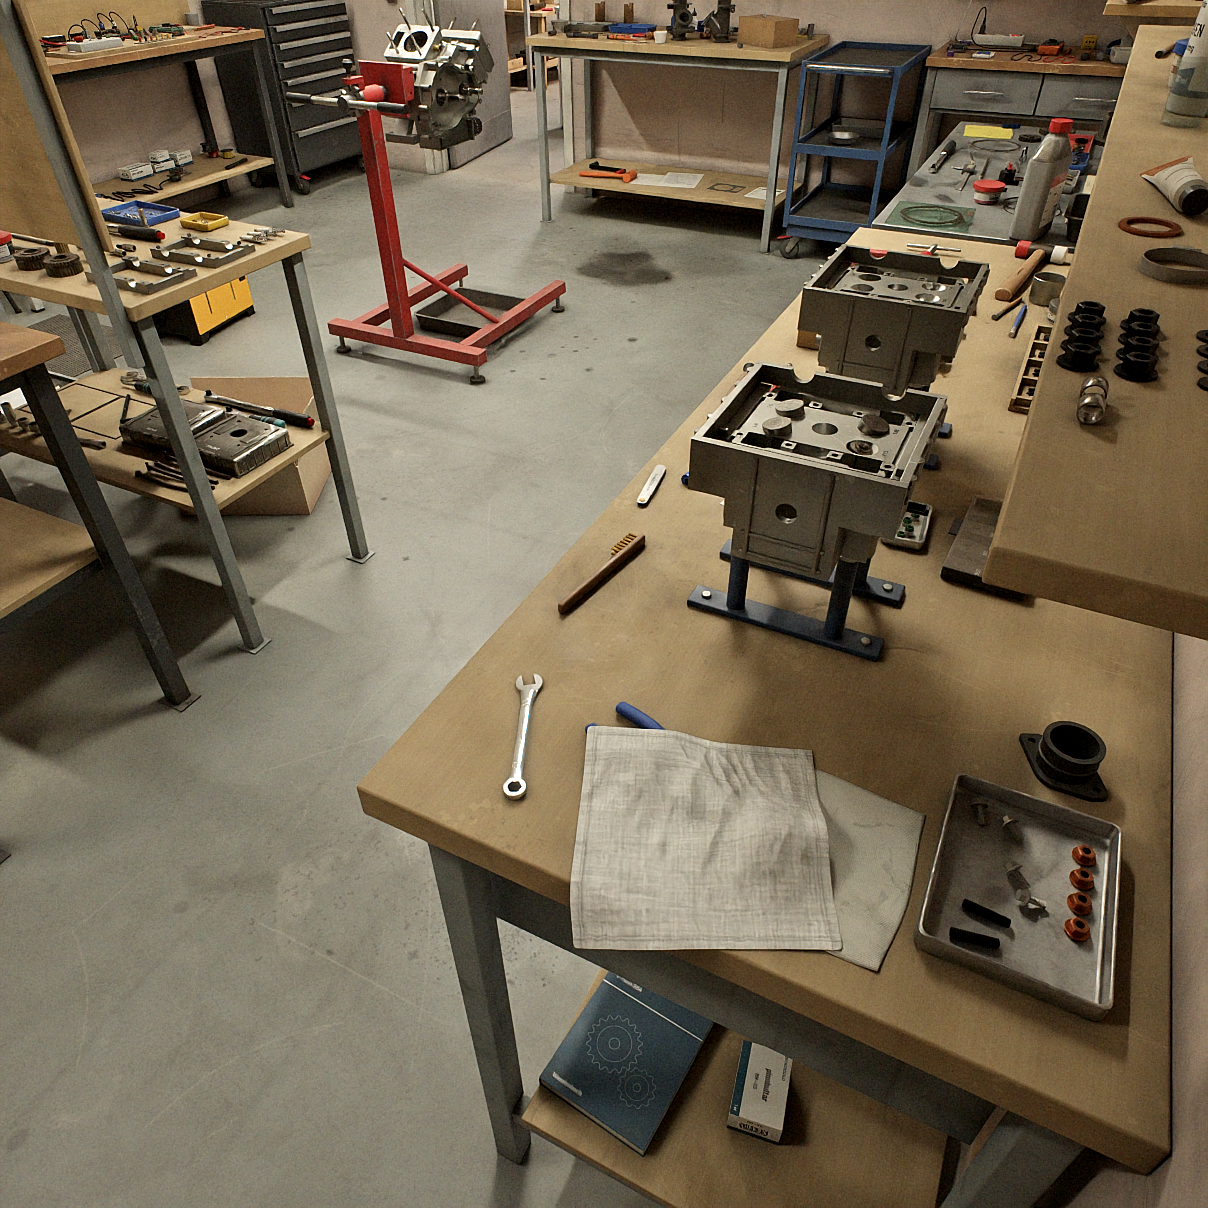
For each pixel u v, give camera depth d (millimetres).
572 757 801
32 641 2290
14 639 2297
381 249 3272
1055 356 514
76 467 1694
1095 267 629
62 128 1477
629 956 915
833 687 867
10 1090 1439
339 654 2239
